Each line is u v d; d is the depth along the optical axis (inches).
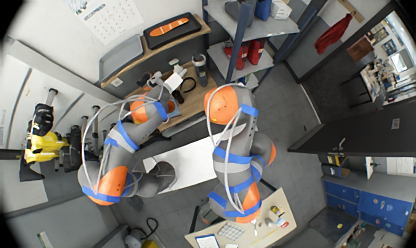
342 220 40.14
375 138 18.29
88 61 18.49
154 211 65.77
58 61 11.53
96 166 12.07
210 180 69.11
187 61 42.11
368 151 18.28
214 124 73.58
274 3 16.86
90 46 15.72
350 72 82.66
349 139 31.24
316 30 39.41
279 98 75.99
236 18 18.79
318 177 68.02
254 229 38.24
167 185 39.23
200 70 33.47
